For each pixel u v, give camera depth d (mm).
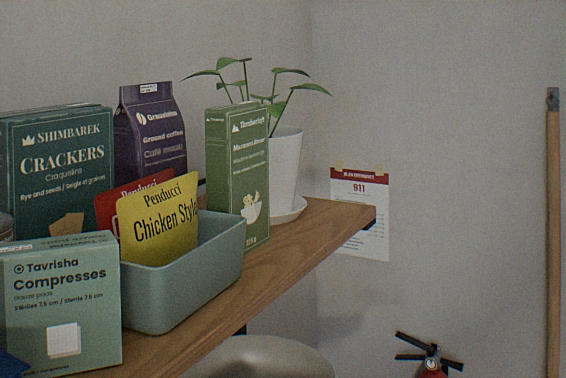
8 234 506
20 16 728
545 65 1169
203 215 665
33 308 437
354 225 808
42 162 588
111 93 856
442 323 1252
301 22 1394
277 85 1282
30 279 438
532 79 1181
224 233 591
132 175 715
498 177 1207
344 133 1387
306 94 1401
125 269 514
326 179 1406
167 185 607
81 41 812
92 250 458
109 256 462
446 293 1250
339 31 1402
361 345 1344
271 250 713
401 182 1312
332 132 1402
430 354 1199
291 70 880
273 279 628
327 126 1409
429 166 1282
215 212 659
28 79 733
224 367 893
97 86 833
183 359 479
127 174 723
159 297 503
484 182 1221
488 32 1228
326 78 1415
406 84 1315
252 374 892
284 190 822
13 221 520
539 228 1161
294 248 718
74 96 796
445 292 1252
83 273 453
